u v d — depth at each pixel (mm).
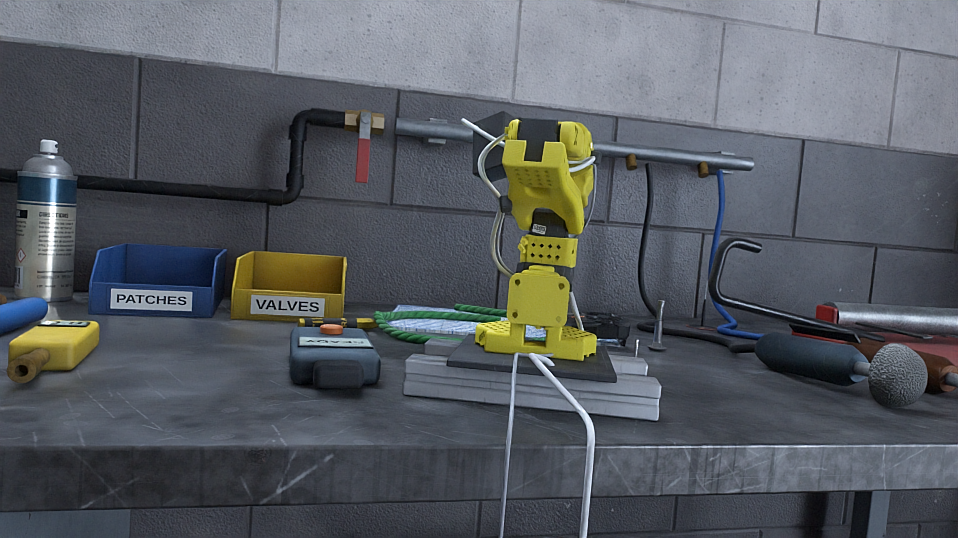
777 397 678
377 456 449
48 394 502
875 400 699
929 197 1447
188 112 1092
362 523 1218
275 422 479
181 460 420
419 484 457
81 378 551
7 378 535
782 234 1371
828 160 1381
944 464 562
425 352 658
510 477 473
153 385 547
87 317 814
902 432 583
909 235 1443
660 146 1292
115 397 507
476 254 1224
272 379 595
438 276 1212
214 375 593
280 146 1130
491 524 1277
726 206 1336
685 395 656
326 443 444
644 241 1209
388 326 836
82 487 408
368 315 1001
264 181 1129
